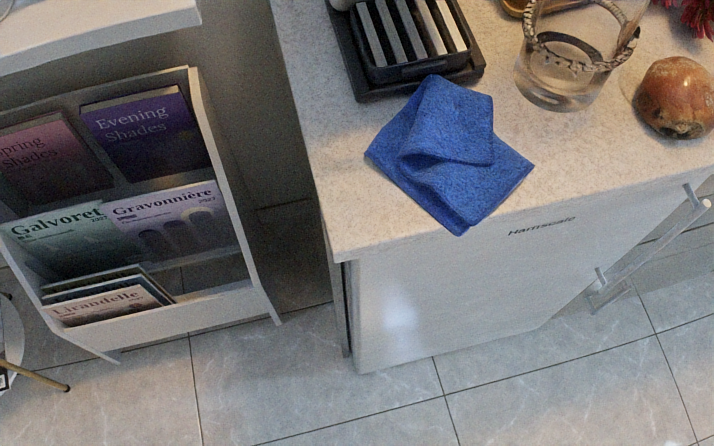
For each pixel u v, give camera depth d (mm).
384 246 534
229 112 1079
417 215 535
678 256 1059
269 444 1272
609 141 576
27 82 859
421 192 540
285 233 1512
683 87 539
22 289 1431
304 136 576
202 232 1081
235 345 1374
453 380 1341
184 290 1437
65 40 539
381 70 553
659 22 660
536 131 581
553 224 660
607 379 1342
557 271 877
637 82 613
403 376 1344
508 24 650
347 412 1306
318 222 762
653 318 1412
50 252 1014
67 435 1267
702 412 1299
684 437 1273
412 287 752
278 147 1229
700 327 1399
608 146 573
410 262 655
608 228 736
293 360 1359
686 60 555
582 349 1376
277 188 1390
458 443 1277
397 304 812
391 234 526
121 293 1017
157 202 941
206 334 1386
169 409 1304
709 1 577
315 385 1333
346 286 879
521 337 1389
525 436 1283
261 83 1028
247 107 1079
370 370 1276
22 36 538
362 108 593
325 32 641
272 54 968
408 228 529
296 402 1315
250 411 1305
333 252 518
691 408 1305
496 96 601
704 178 656
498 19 653
